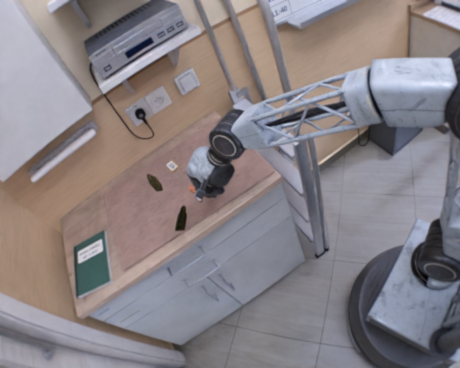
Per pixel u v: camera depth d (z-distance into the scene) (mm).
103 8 748
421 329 651
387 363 941
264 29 1075
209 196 844
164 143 1169
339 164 1891
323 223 1326
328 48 1295
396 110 364
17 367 568
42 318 708
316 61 1311
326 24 1199
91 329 903
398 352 931
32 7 629
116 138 1050
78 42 772
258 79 1176
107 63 657
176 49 795
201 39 980
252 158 967
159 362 1229
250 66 1126
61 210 1097
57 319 771
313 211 1193
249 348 1393
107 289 840
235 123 549
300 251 1379
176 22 680
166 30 681
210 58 1046
